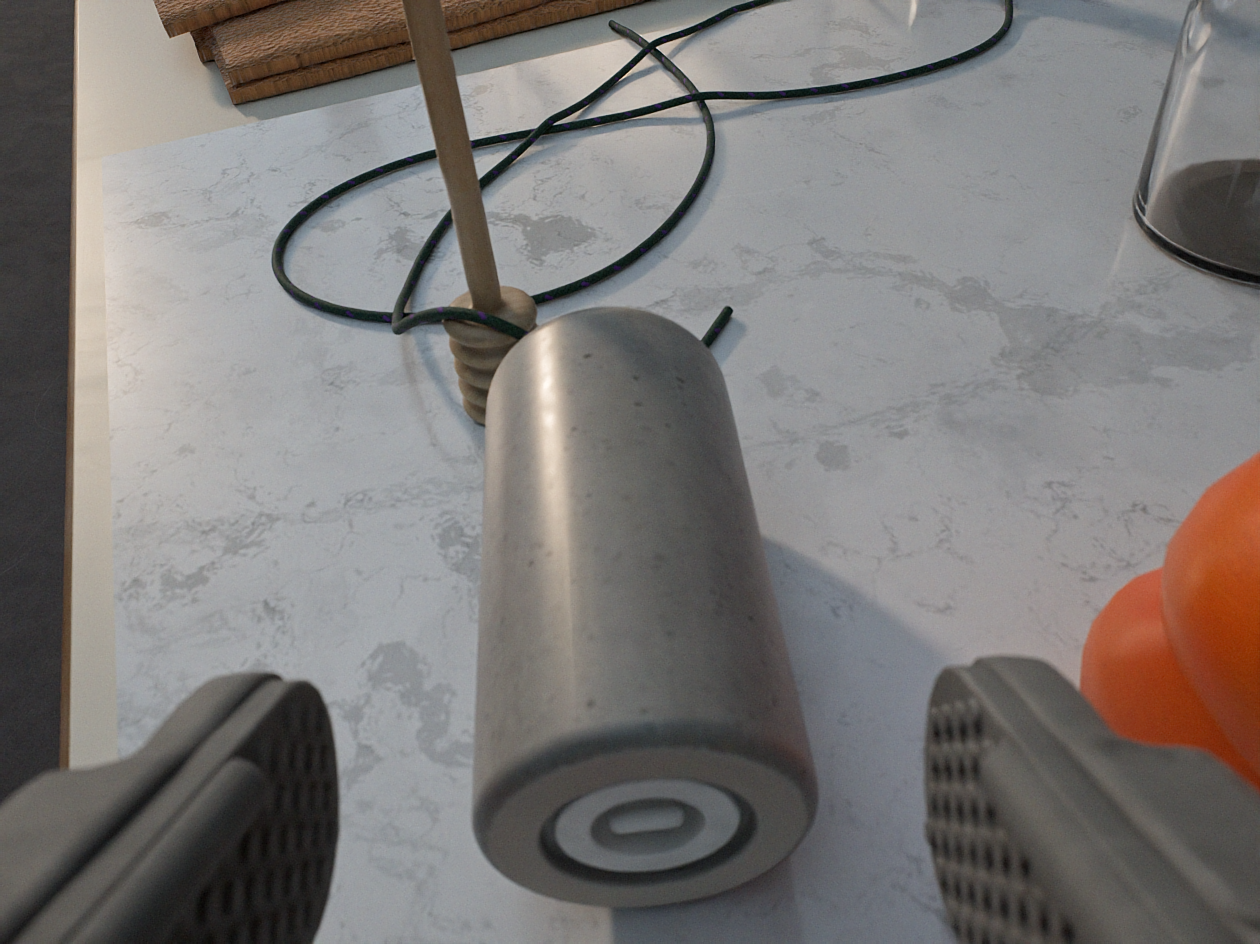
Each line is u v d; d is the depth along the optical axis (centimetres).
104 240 30.9
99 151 35.8
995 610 18.6
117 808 7.6
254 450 23.4
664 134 33.2
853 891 15.2
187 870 7.2
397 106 36.3
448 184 19.9
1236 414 21.8
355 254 29.2
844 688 17.7
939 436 22.0
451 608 19.6
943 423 22.3
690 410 16.8
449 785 16.9
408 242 29.5
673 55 37.7
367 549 20.9
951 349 24.1
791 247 27.8
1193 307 24.6
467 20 39.7
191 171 33.8
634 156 32.3
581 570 13.9
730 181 30.7
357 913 15.5
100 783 8.0
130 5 46.7
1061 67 34.5
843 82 35.0
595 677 12.6
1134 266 26.0
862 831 15.8
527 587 14.3
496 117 35.0
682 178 31.0
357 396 24.5
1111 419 22.0
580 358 17.3
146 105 38.4
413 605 19.7
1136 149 30.2
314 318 27.1
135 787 7.9
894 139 31.8
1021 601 18.7
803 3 40.4
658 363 17.3
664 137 33.0
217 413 24.5
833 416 22.7
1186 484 20.5
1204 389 22.5
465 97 36.4
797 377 23.8
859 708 17.4
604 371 16.9
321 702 11.0
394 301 27.4
